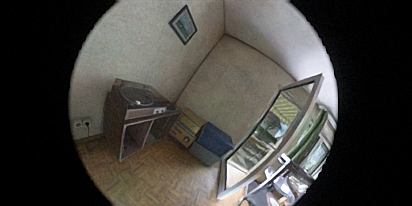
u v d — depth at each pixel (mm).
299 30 482
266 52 1242
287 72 1222
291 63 980
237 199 827
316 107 1036
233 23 1103
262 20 730
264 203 694
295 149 1069
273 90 1336
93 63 283
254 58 1398
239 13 840
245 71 1462
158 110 712
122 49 411
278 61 1195
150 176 634
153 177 645
